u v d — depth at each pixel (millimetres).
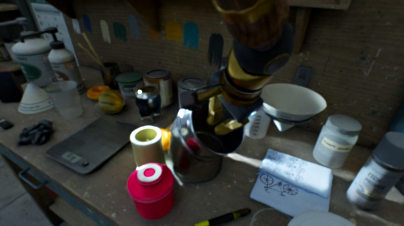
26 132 687
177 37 836
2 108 848
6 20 1502
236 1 151
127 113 836
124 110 854
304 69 654
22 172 744
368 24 535
